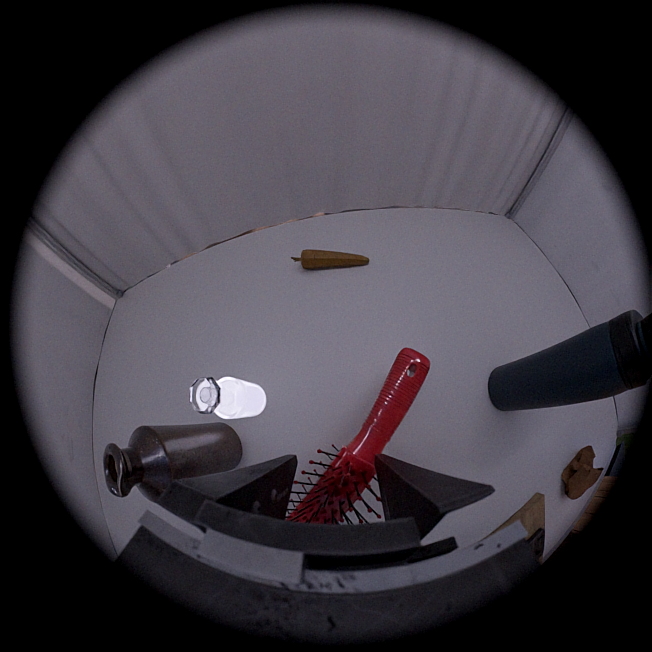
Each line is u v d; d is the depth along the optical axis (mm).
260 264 308
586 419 121
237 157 210
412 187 339
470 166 273
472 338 229
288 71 96
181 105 85
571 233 211
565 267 271
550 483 97
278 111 156
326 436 186
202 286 296
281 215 349
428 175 311
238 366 226
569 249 236
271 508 55
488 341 225
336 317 253
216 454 130
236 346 239
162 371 223
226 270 309
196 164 185
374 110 174
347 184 318
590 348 55
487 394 191
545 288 272
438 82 106
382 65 93
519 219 390
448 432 177
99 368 221
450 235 339
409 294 266
